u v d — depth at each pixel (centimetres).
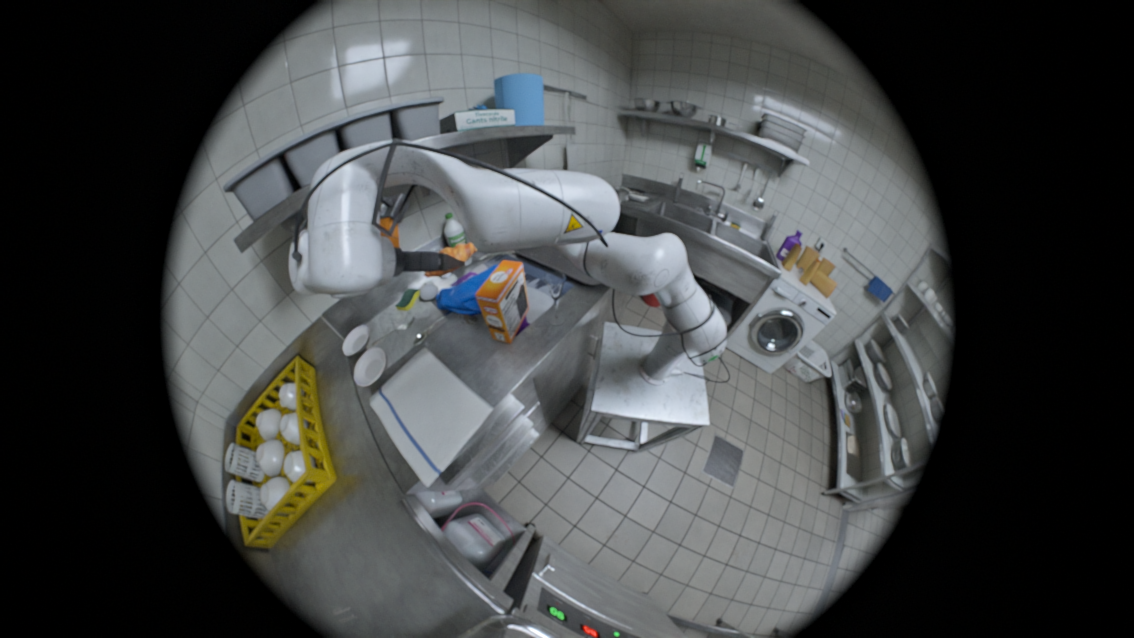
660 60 81.1
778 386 121.6
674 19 41.5
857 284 67.9
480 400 46.8
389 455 35.1
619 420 122.0
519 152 77.8
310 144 14.6
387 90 30.3
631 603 31.1
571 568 46.0
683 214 155.6
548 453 109.5
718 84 71.5
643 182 170.6
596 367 101.2
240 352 20.6
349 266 11.6
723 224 135.8
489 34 35.5
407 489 30.5
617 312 106.4
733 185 118.8
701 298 32.6
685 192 150.9
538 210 16.7
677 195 151.9
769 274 92.7
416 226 68.6
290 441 25.5
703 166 121.1
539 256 89.5
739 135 76.7
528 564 41.9
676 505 81.5
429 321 64.9
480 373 52.2
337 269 10.8
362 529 20.7
